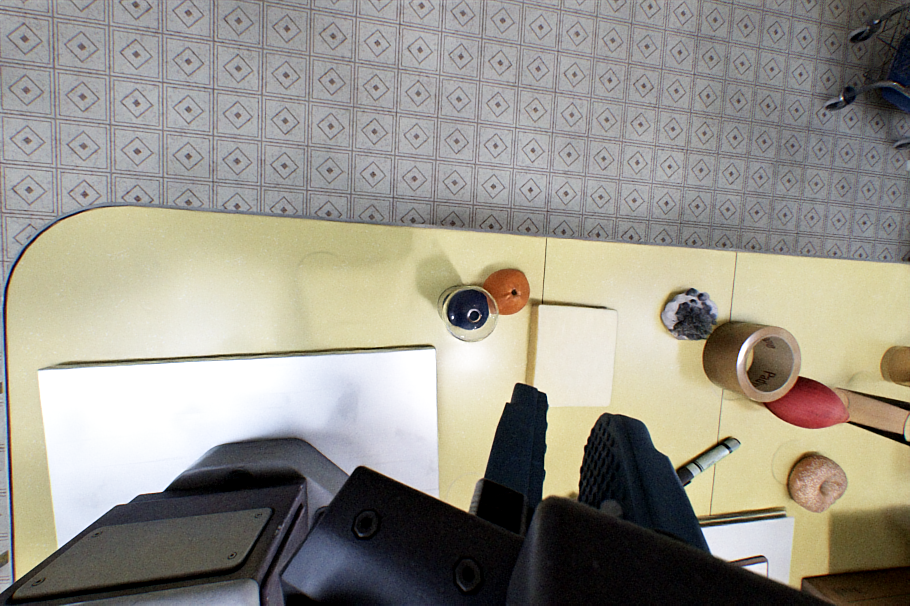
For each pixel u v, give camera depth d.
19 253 0.314
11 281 0.316
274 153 1.033
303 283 0.357
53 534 0.336
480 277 0.386
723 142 1.274
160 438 0.331
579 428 0.420
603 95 1.186
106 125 0.959
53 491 0.319
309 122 1.042
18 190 0.937
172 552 0.215
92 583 0.194
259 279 0.350
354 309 0.367
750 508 0.471
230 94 1.003
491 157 1.139
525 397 0.093
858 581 0.491
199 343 0.345
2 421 0.970
